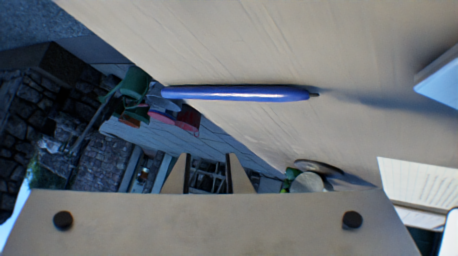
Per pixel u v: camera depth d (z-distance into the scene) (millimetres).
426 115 163
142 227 84
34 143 2958
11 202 2756
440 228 544
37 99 2938
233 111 275
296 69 168
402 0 95
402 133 199
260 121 278
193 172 6877
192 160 7736
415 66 126
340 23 120
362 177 355
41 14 2189
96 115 3168
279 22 133
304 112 223
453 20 92
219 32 157
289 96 182
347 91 171
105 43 2389
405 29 108
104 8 168
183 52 193
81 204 90
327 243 82
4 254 69
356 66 145
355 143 250
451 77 106
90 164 9678
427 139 193
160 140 6548
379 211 92
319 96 190
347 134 236
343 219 88
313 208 93
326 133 250
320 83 174
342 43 132
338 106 194
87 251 75
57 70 2839
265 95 192
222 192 6795
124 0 154
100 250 76
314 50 145
